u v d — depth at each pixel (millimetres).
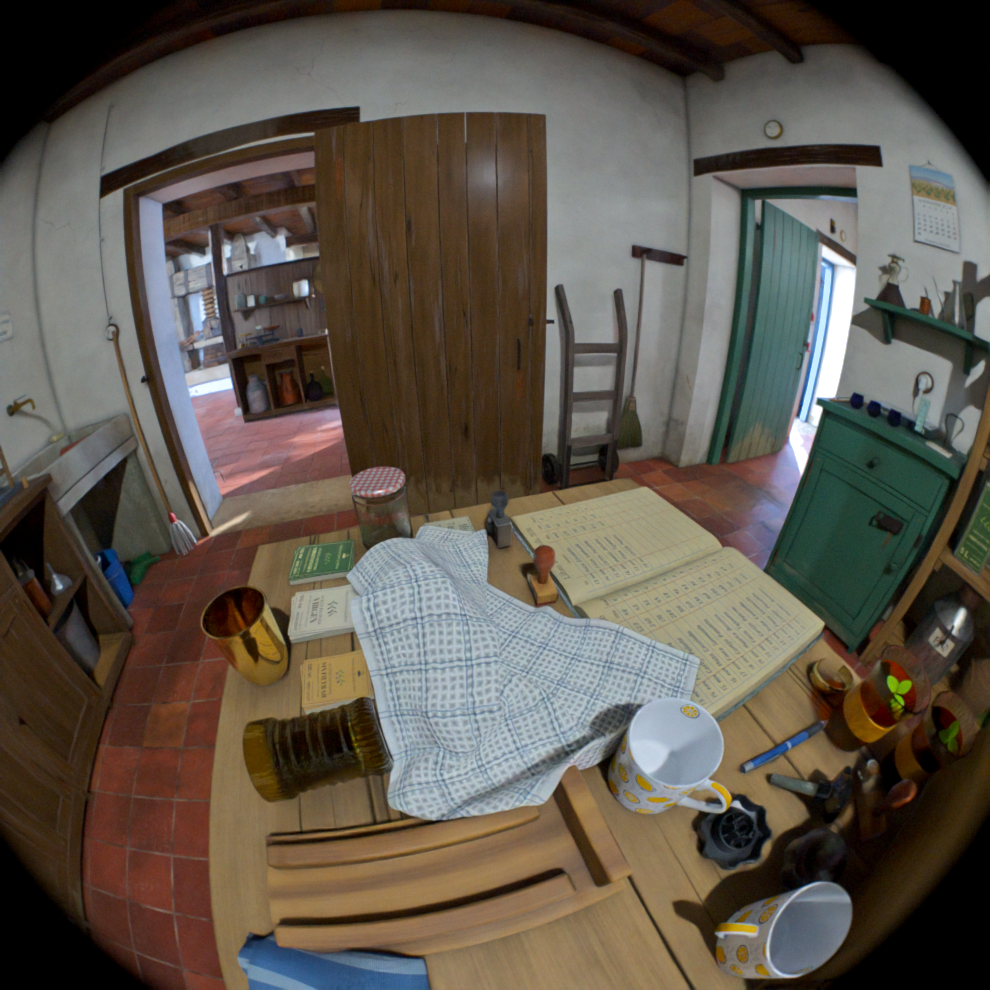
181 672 1140
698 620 421
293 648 420
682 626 416
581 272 1915
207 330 5502
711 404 2438
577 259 1870
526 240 1429
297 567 540
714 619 419
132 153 808
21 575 690
